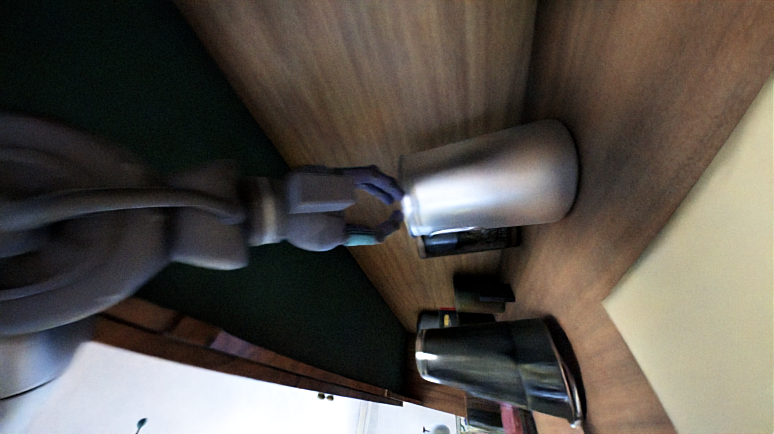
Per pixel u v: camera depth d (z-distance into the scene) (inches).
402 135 10.23
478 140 6.70
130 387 43.17
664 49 2.77
